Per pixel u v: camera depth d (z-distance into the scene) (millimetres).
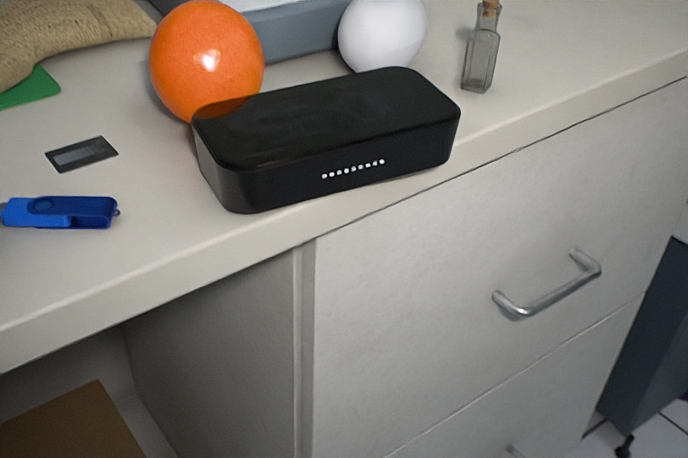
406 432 690
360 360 562
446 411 719
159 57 432
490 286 622
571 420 992
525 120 488
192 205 405
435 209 506
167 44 427
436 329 608
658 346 1032
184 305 741
